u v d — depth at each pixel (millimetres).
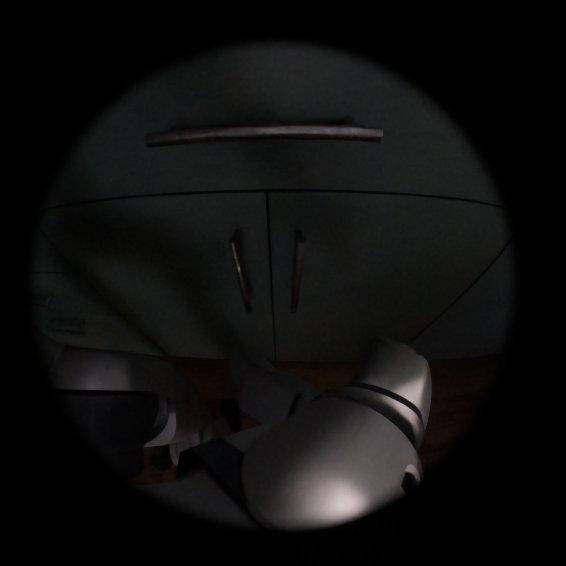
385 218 272
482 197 232
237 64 153
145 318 527
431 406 711
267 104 180
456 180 221
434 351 650
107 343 703
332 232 295
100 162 219
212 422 404
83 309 510
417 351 648
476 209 247
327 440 50
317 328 531
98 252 340
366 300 425
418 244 304
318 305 446
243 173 234
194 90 169
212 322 526
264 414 115
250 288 396
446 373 779
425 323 498
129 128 192
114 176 234
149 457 639
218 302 451
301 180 238
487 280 360
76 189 244
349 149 208
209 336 596
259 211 273
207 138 167
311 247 319
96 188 246
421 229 282
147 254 342
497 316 468
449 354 676
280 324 521
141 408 169
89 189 246
